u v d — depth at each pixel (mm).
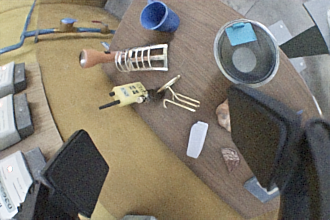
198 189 409
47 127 243
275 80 246
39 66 331
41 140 211
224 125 328
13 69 179
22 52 281
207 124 373
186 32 330
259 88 275
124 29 432
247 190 353
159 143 468
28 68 272
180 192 367
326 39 89
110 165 314
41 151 182
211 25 290
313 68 544
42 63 349
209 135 382
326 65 426
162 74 406
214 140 378
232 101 53
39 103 258
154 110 461
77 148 53
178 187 378
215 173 405
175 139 450
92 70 514
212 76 333
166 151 460
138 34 408
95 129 358
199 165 429
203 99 363
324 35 90
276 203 289
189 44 337
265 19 681
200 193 399
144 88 451
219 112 324
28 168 126
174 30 344
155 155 423
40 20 476
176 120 427
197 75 353
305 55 294
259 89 276
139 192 303
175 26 324
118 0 1327
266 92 268
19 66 209
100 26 909
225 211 380
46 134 231
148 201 296
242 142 51
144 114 490
